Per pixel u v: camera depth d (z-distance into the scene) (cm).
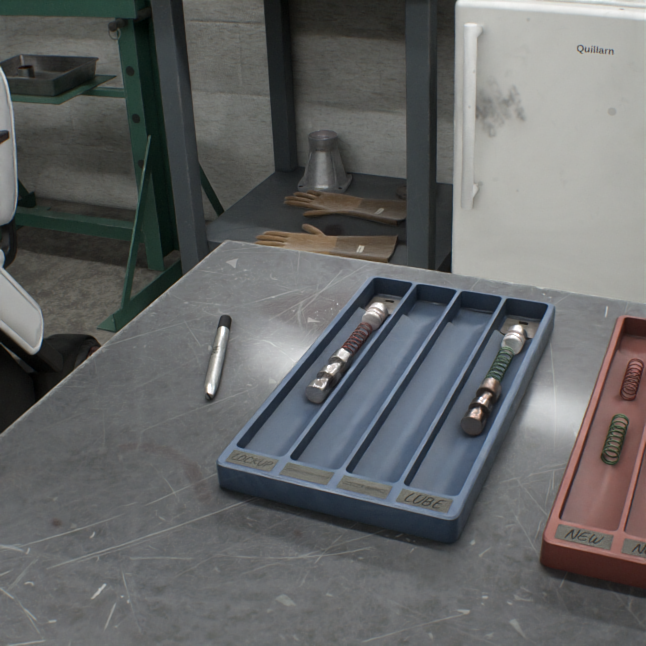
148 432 54.8
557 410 55.0
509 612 42.0
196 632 41.8
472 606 42.5
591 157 172.1
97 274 270.5
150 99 246.4
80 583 44.6
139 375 60.0
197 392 58.1
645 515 46.2
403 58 249.7
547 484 49.4
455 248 191.9
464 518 46.6
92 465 52.3
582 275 183.8
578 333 62.2
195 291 69.2
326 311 66.0
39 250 286.1
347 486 47.3
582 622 41.3
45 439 54.5
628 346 59.8
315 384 55.4
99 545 46.8
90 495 50.1
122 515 48.7
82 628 42.1
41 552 46.5
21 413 172.1
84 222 267.6
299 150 274.9
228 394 57.8
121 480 51.1
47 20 286.8
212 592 43.9
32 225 276.0
